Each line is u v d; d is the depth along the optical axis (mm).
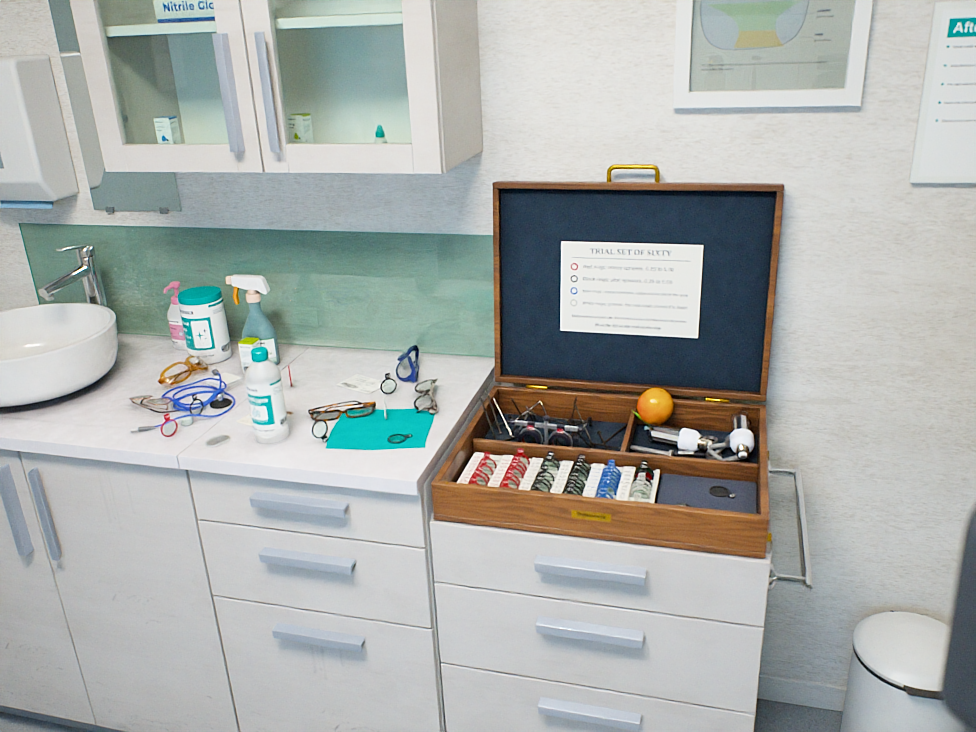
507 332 2015
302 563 1738
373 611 1769
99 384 2077
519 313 1993
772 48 1694
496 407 2016
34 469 1865
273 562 1758
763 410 1850
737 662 1599
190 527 1818
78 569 1964
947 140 1661
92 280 2217
